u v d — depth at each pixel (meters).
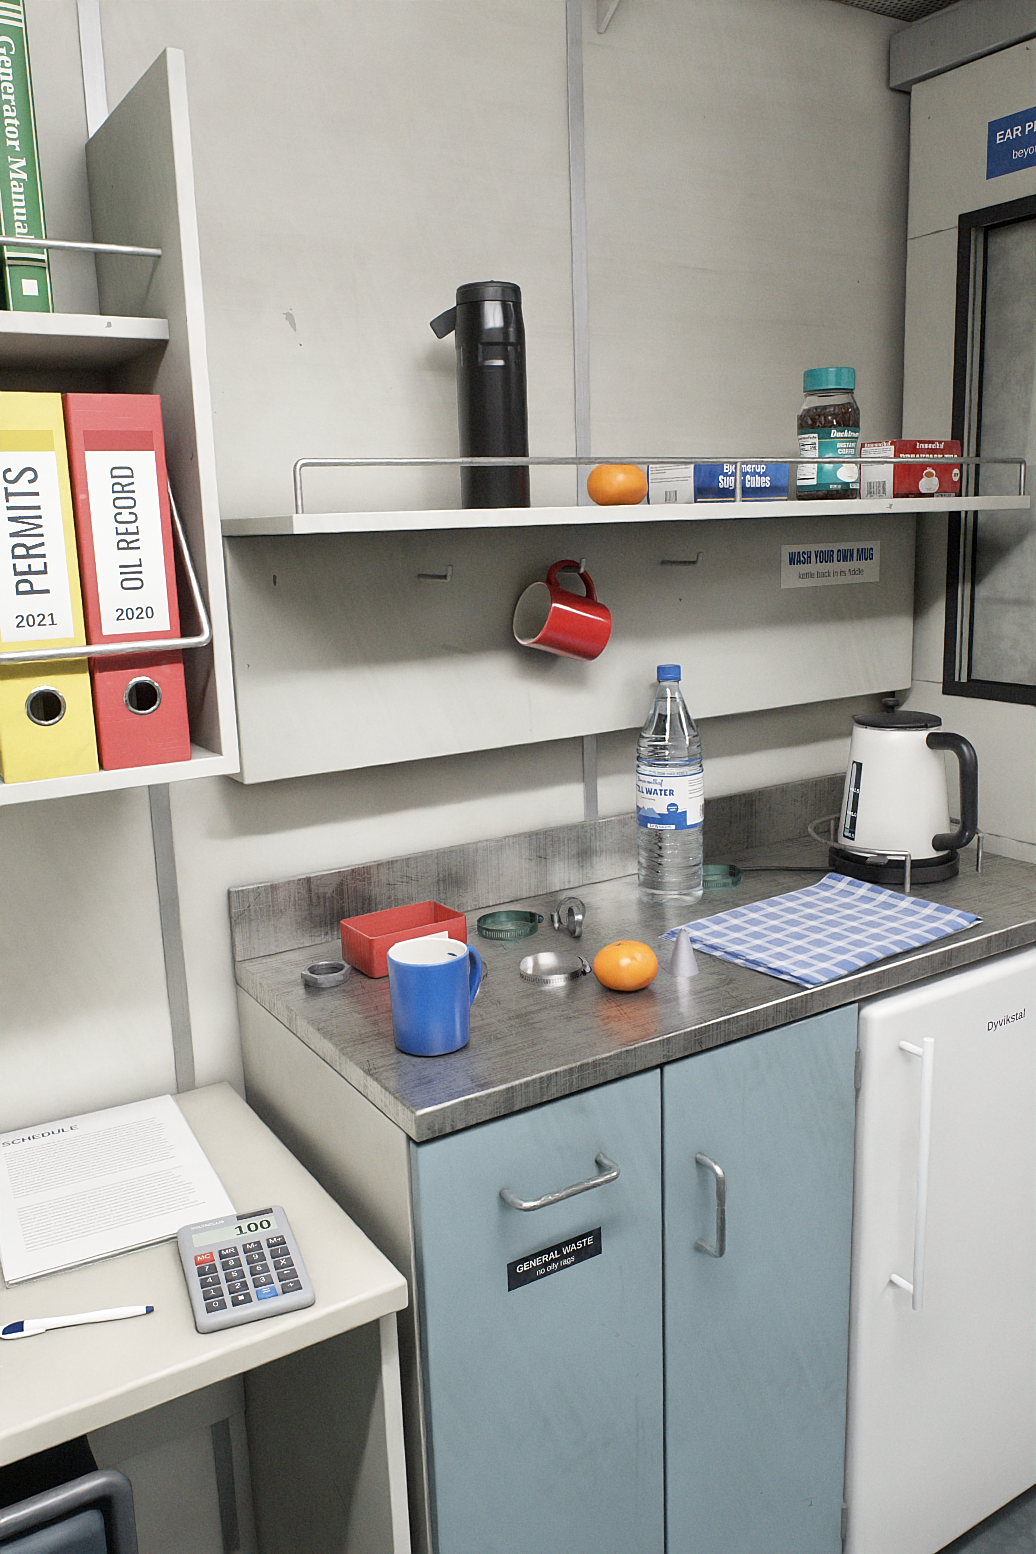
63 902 1.348
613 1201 1.213
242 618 1.310
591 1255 1.208
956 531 1.807
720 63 1.636
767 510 1.423
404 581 1.405
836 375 1.531
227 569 1.295
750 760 1.862
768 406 1.773
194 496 1.084
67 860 1.343
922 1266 1.406
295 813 1.479
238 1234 1.121
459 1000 1.176
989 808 1.827
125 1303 1.054
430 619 1.431
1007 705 1.776
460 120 1.452
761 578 1.693
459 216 1.471
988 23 1.639
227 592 1.303
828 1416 1.452
